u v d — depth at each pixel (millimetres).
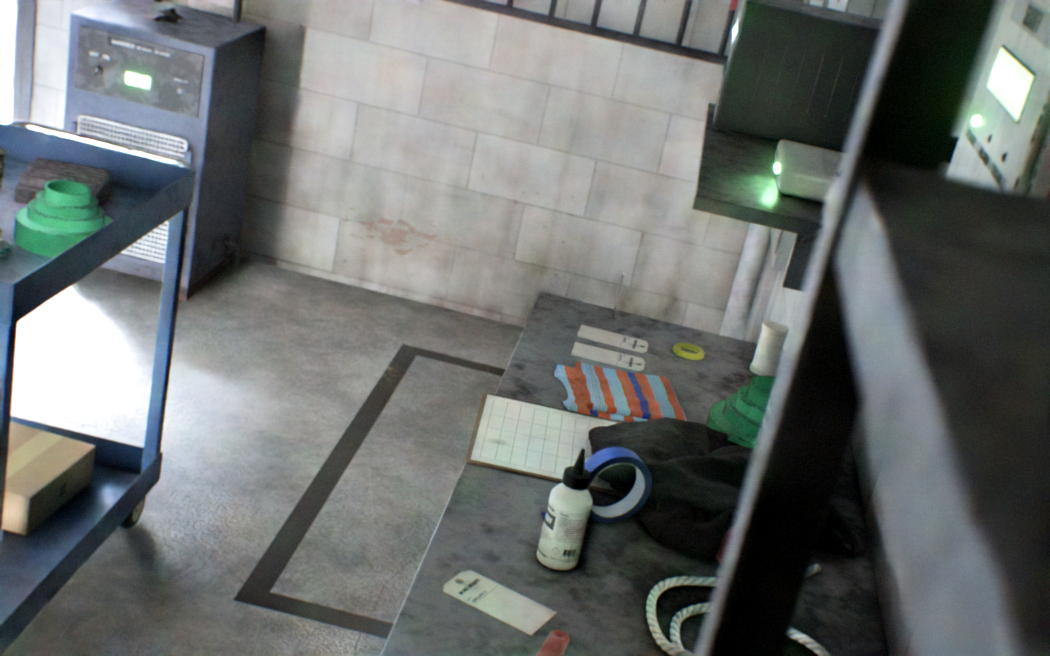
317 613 3010
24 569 2744
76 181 2714
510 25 4446
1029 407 317
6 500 2829
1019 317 379
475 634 1484
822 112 2111
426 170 4654
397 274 4800
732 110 2129
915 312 365
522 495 1788
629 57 4427
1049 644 221
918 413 320
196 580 3037
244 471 3508
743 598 607
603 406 2055
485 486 1790
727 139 2113
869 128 496
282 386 3995
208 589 3015
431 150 4627
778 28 2078
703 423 2114
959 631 248
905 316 364
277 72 4611
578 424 2012
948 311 372
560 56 4457
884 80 490
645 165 4541
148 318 4241
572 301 2494
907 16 481
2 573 2719
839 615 1675
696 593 1653
